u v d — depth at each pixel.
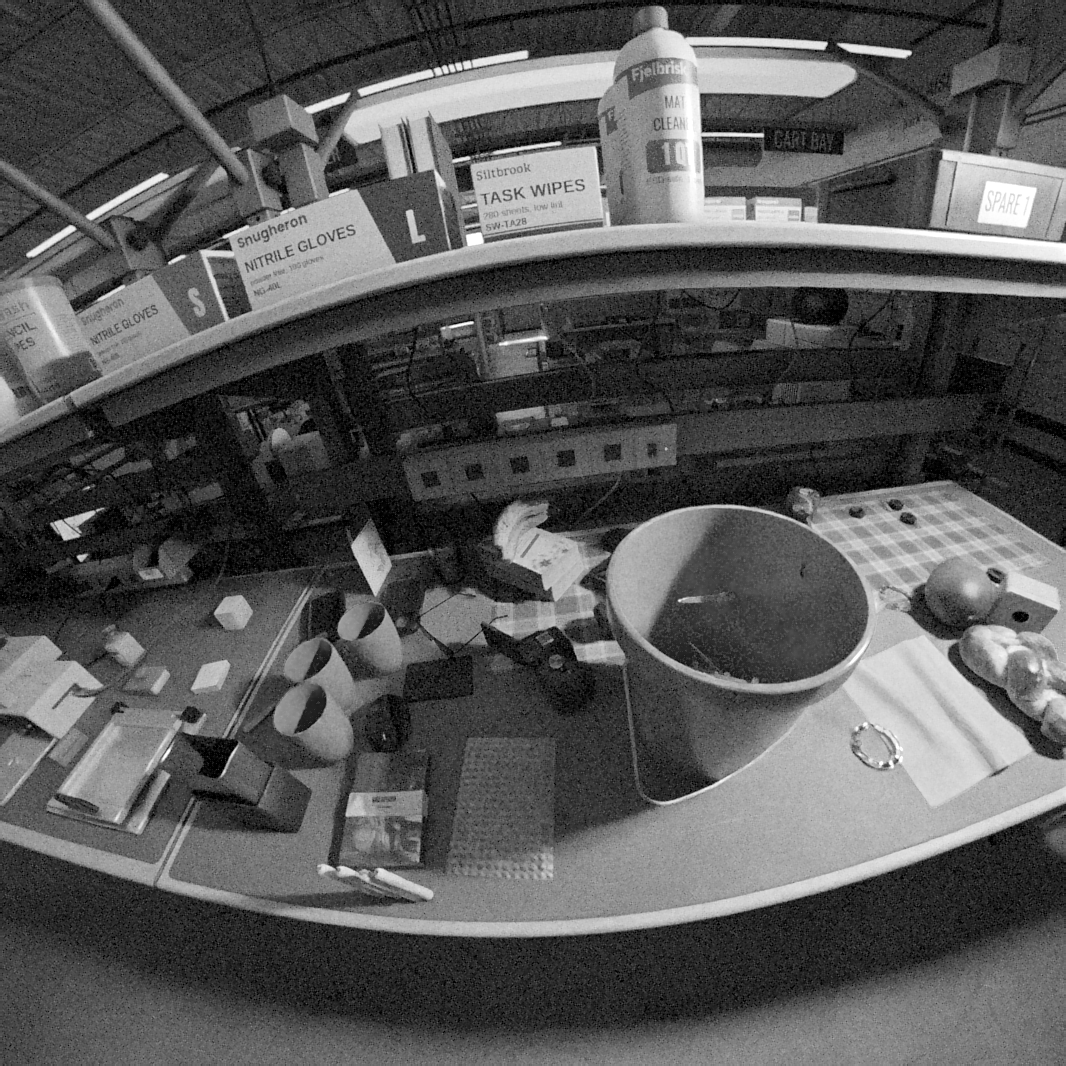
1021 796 0.298
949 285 0.330
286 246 0.321
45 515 0.948
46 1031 0.585
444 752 0.524
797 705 0.257
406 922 0.340
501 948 0.849
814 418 0.761
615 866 0.370
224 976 0.769
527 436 0.778
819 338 1.097
